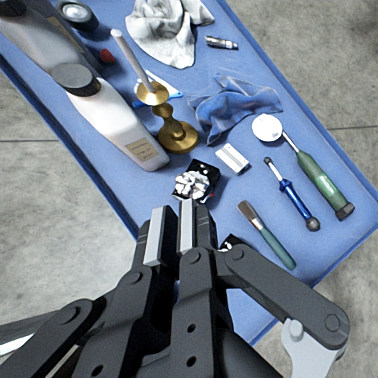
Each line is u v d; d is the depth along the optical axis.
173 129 0.521
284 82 0.677
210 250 0.110
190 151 0.575
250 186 0.582
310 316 0.083
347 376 1.278
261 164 0.606
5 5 0.358
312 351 0.082
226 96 0.578
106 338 0.079
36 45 0.390
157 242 0.111
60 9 0.563
